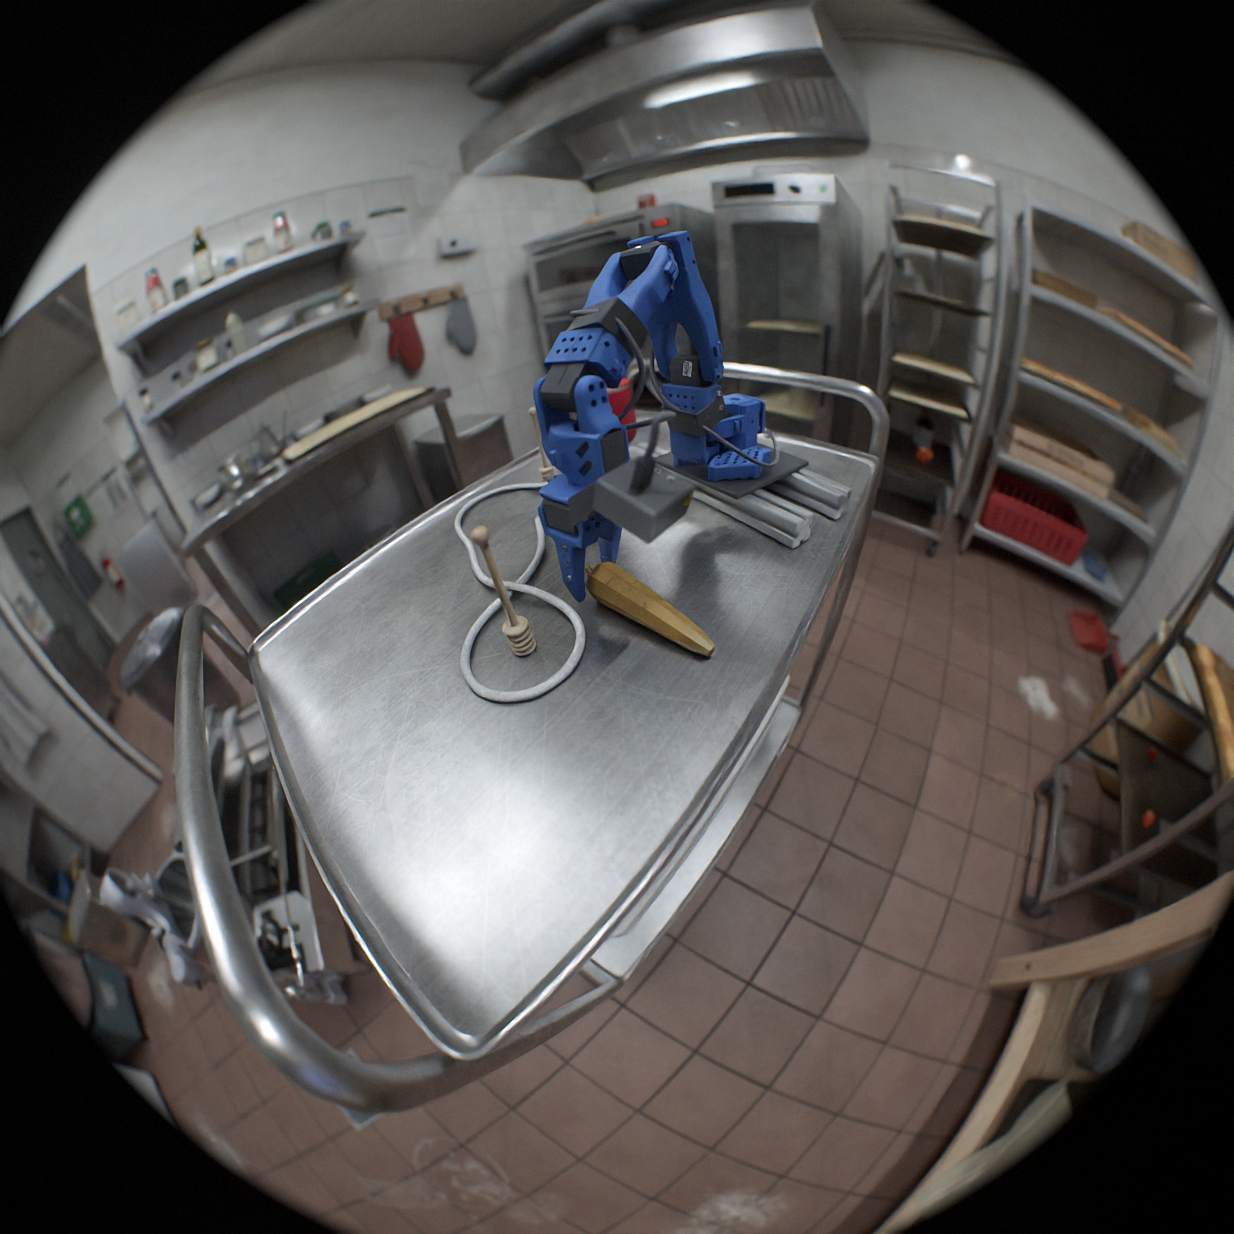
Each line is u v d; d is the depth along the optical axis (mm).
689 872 694
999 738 894
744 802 786
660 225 1187
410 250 1279
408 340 1489
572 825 209
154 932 210
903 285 1259
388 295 1336
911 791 875
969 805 785
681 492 218
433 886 184
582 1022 598
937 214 855
